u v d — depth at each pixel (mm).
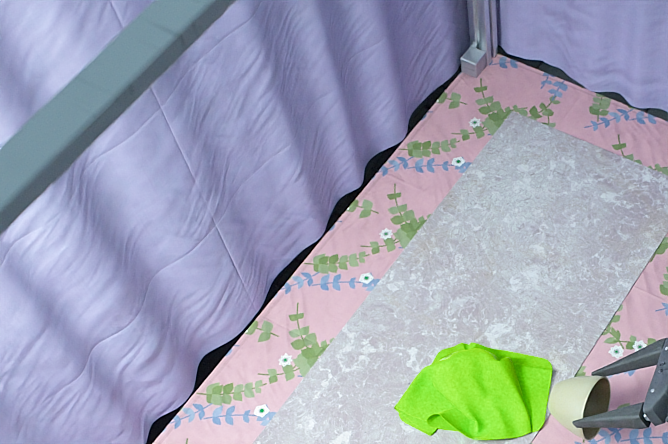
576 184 1782
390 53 1682
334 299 1695
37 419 1363
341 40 1579
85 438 1466
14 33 1048
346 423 1581
